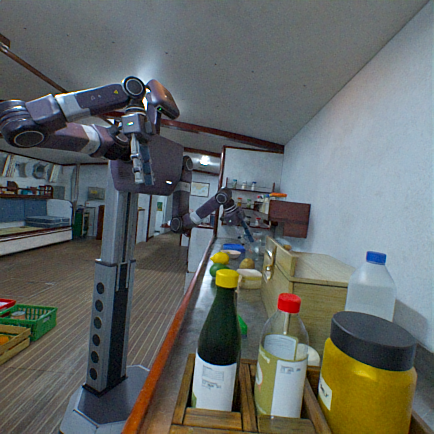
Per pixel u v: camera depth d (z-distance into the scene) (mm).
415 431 336
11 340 1770
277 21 899
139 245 6178
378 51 923
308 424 312
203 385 328
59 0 1018
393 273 717
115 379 1307
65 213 5727
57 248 5023
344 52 972
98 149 880
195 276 981
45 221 5091
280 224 2236
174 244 6808
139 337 2220
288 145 2257
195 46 1156
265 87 1394
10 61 1635
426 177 635
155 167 1103
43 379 1627
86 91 690
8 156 4524
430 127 639
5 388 1525
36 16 1146
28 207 5166
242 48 1097
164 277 3941
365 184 915
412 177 683
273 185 2375
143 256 5128
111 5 994
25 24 1220
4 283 3061
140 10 992
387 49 868
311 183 1515
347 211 1028
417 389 514
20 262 3914
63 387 1580
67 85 1920
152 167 1087
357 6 764
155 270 4258
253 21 925
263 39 1009
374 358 307
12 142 641
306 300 591
